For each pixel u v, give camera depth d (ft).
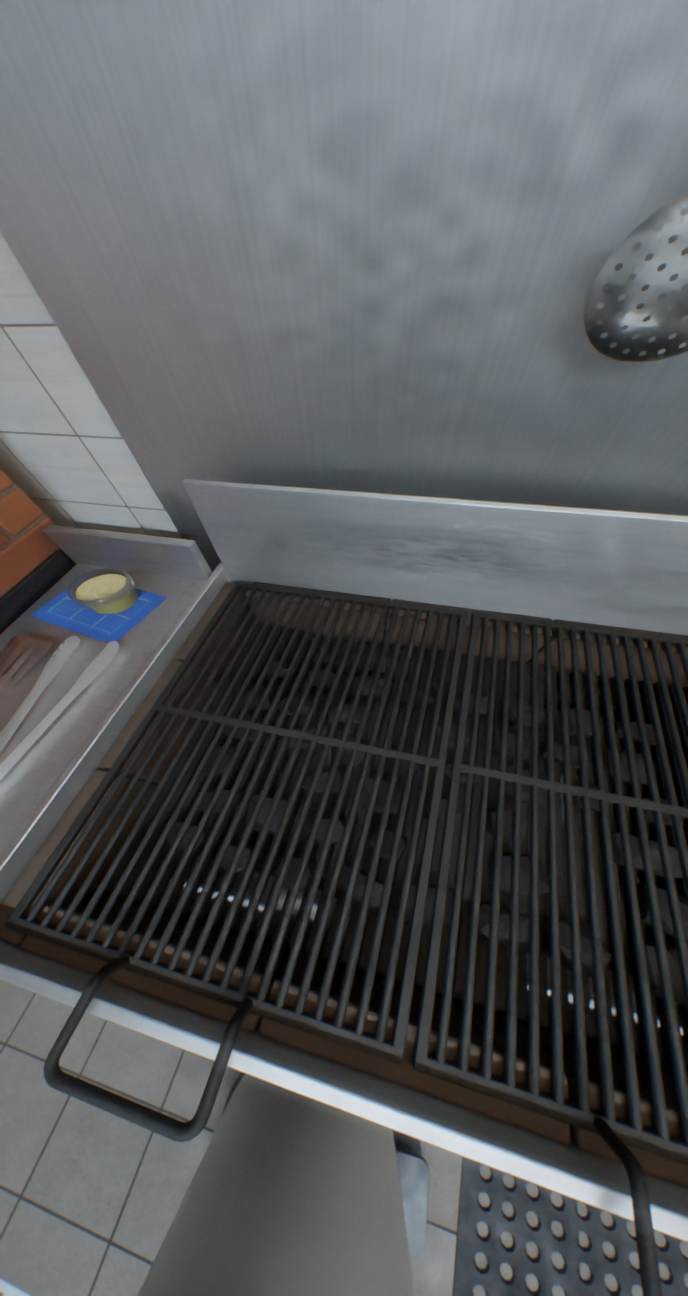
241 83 0.848
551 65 0.751
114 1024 3.083
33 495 2.402
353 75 0.808
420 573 1.932
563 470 1.484
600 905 1.520
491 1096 0.998
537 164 0.859
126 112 0.920
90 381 1.581
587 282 1.009
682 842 1.328
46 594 2.301
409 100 0.821
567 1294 2.243
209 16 0.783
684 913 1.418
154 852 1.403
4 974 1.149
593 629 1.924
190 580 2.306
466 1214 2.431
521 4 0.704
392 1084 1.037
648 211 0.884
